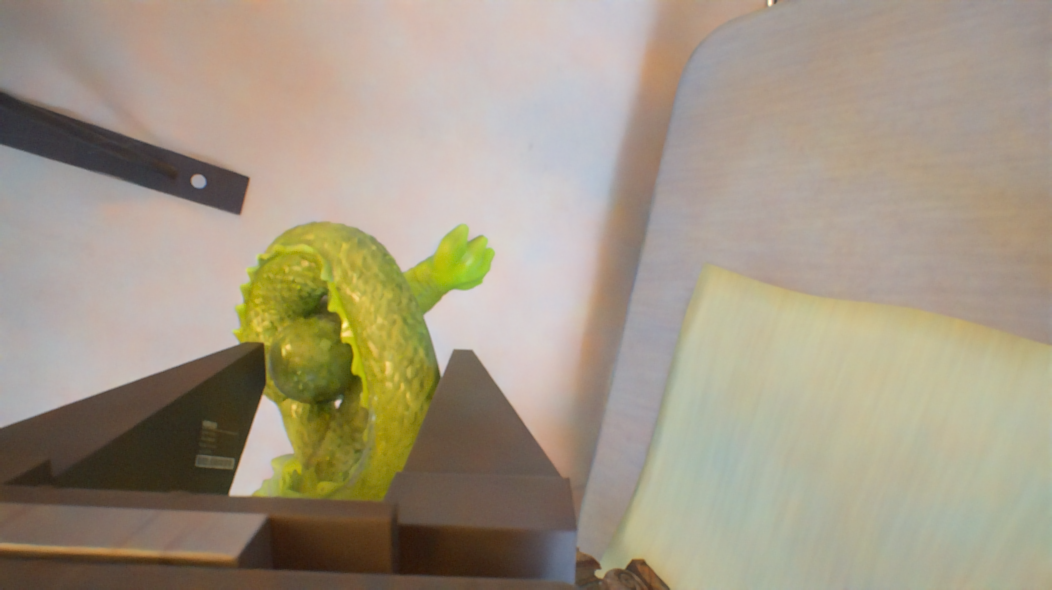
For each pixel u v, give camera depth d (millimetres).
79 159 289
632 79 495
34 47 279
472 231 424
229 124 330
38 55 280
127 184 306
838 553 281
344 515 68
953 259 269
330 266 146
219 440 136
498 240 437
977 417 249
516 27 428
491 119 424
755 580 309
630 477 389
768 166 357
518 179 441
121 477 102
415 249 400
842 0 341
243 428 148
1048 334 237
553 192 460
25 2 275
